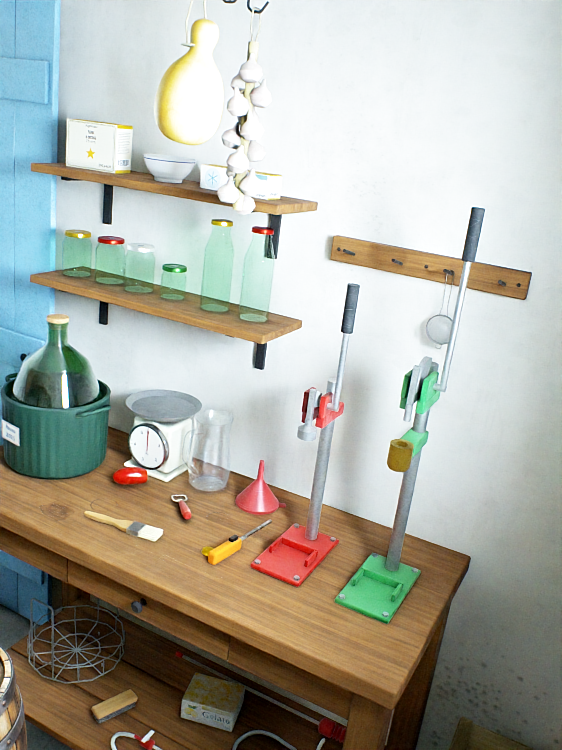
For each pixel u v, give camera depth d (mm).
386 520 1890
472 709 1907
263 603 1515
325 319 1831
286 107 1741
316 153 1734
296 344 1888
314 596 1558
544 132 1488
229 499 1912
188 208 1943
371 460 1868
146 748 1872
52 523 1705
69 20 1976
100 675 2091
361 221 1723
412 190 1647
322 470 1685
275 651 1423
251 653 1508
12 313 2254
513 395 1653
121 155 1861
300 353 1889
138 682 2101
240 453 2061
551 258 1542
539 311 1580
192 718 1988
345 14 1620
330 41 1651
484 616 1824
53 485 1872
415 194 1646
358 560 1709
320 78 1684
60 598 2607
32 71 1967
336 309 1810
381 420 1826
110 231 2087
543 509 1684
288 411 1950
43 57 1955
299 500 1950
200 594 1519
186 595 1510
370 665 1373
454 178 1597
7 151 2100
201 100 1244
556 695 1783
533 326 1594
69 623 2304
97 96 1993
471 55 1517
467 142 1565
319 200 1760
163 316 1803
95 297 1894
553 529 1685
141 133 1955
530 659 1792
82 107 2027
